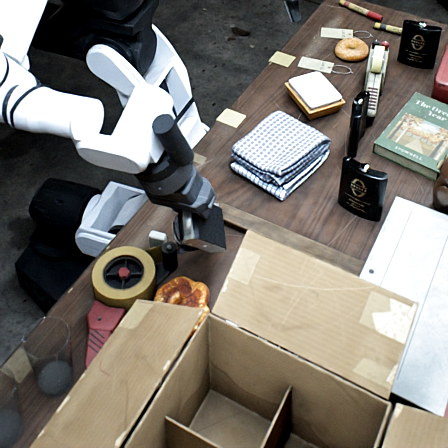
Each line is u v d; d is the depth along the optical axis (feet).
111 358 3.528
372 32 6.637
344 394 3.337
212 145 5.446
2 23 3.844
